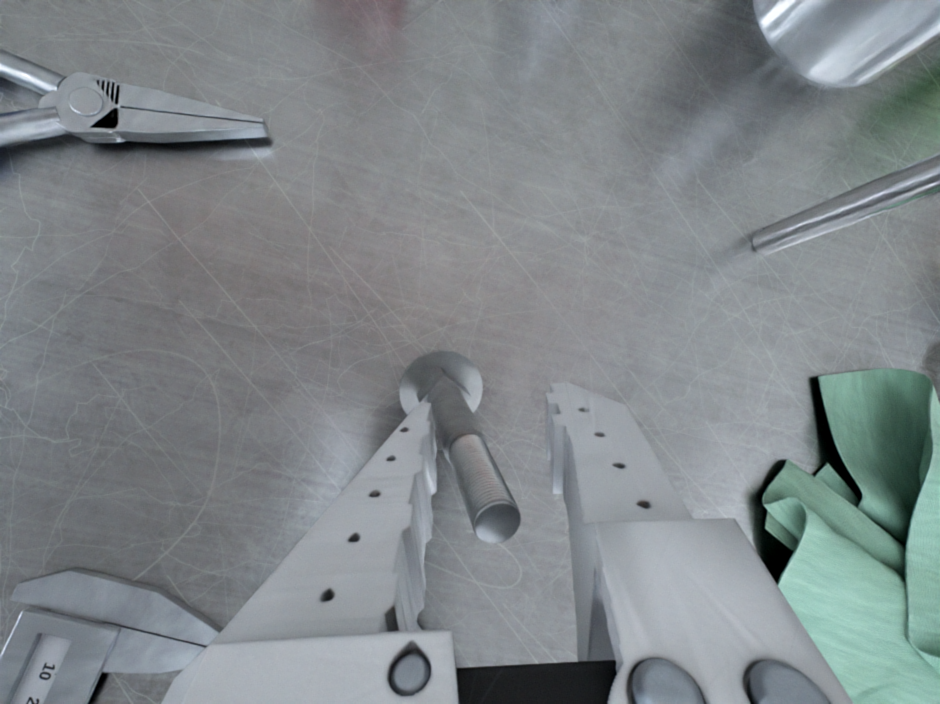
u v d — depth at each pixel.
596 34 0.202
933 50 0.228
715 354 0.197
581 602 0.071
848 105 0.218
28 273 0.160
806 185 0.211
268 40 0.180
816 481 0.193
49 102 0.156
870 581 0.182
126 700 0.153
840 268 0.210
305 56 0.182
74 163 0.165
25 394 0.157
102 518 0.157
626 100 0.201
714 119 0.207
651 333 0.193
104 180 0.166
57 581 0.150
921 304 0.215
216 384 0.166
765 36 0.215
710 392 0.195
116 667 0.150
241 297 0.170
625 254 0.195
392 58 0.187
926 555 0.182
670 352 0.194
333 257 0.176
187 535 0.160
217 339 0.167
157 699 0.155
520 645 0.174
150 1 0.175
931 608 0.180
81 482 0.157
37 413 0.157
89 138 0.161
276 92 0.179
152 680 0.155
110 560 0.156
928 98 0.225
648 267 0.196
